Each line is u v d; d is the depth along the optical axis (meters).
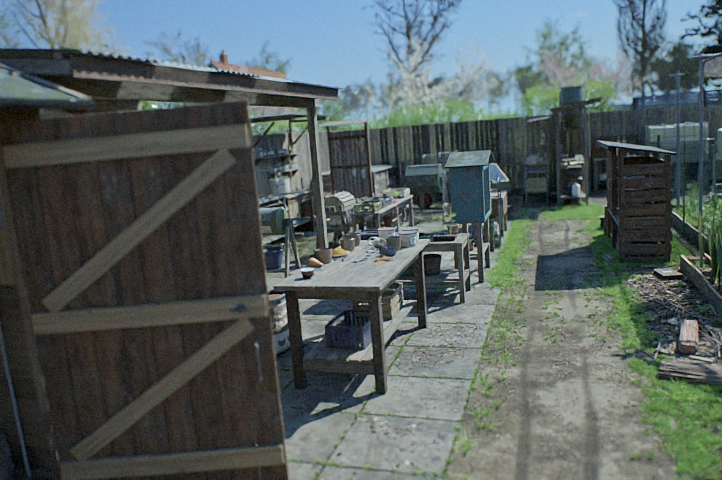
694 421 3.250
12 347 3.149
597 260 7.103
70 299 2.713
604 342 4.542
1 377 3.221
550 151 14.169
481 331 5.024
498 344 4.665
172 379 2.795
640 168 6.634
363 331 4.127
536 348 4.544
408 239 4.892
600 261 7.052
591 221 9.839
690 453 2.918
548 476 2.875
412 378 4.176
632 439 3.132
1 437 3.154
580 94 13.118
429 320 5.428
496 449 3.165
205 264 2.731
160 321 2.745
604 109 15.754
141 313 2.735
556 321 5.138
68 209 2.666
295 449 3.333
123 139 2.603
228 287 2.753
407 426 3.496
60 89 2.846
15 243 2.715
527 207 12.180
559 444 3.155
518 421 3.450
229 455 2.868
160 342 2.784
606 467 2.901
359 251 4.911
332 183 11.532
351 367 4.017
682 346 4.156
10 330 3.130
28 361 3.130
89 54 3.053
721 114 12.894
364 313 4.823
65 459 2.864
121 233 2.672
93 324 2.735
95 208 2.670
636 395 3.629
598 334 4.680
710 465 2.830
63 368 2.787
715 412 3.249
